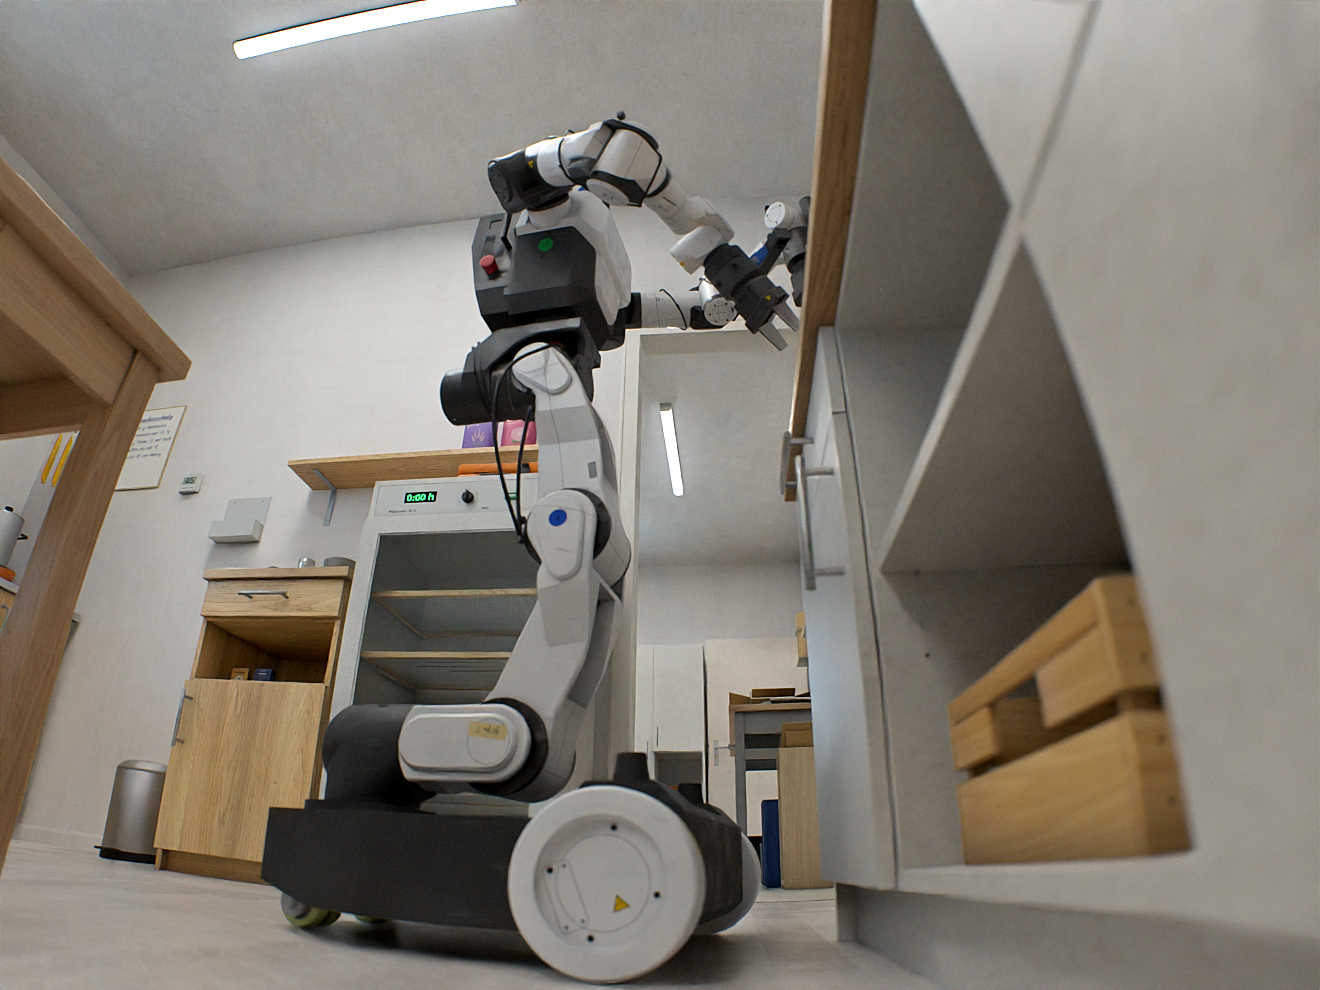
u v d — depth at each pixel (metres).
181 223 3.189
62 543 0.851
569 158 1.154
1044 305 0.378
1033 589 0.713
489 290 1.383
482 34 2.467
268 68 2.499
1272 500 0.143
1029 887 0.326
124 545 2.670
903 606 0.718
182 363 1.070
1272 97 0.126
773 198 3.228
